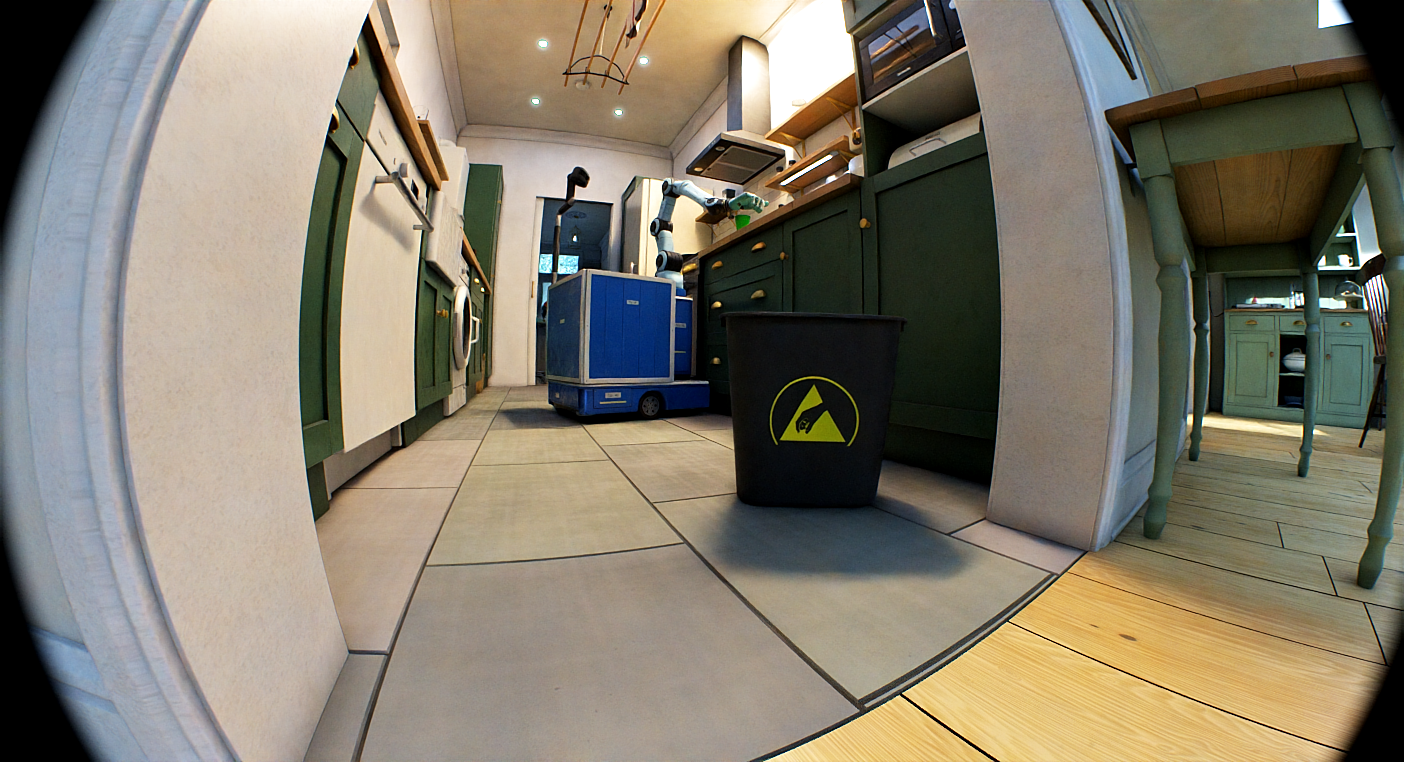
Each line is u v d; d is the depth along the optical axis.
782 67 2.557
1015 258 0.634
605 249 8.559
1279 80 0.179
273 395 0.219
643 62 2.926
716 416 2.205
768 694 0.313
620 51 2.759
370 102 0.550
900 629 0.397
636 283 1.914
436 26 2.003
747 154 2.574
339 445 0.586
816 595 0.485
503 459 1.120
